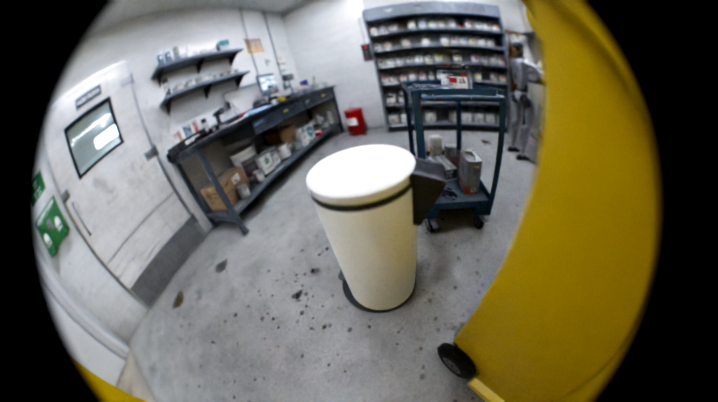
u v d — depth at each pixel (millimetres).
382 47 2421
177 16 836
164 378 531
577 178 105
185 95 1361
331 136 3484
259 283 1170
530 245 192
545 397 127
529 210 181
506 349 277
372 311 881
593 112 60
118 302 736
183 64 1151
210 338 845
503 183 1398
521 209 1115
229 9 1417
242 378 647
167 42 918
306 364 714
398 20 1991
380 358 688
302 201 1869
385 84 2508
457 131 1446
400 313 846
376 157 603
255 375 667
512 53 1603
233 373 667
